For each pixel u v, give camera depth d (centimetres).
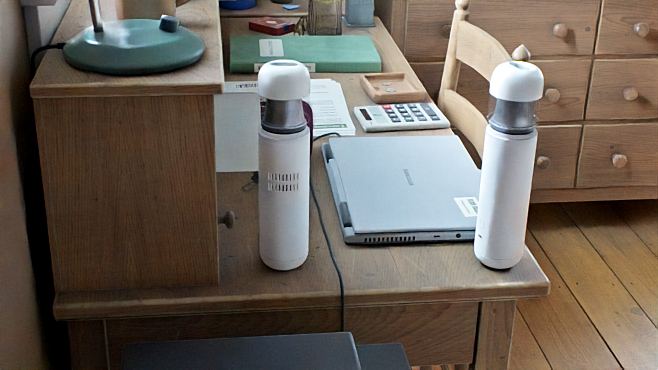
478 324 124.8
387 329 123.4
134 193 110.9
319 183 145.5
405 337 124.3
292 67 110.4
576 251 284.1
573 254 282.4
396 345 109.8
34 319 115.0
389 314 122.5
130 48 106.8
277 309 117.6
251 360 103.1
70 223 111.5
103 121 106.7
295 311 120.5
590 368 230.4
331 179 143.5
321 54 197.8
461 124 178.4
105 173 109.4
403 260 124.3
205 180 111.3
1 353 97.0
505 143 114.2
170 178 110.6
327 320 121.6
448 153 151.2
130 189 110.6
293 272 120.8
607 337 242.7
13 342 102.8
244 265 122.2
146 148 108.7
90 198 110.4
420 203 134.4
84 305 113.1
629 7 260.2
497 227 119.0
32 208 115.9
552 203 313.9
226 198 140.0
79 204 110.6
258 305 116.0
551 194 283.3
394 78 188.2
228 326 120.2
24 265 110.0
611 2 258.9
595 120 274.6
